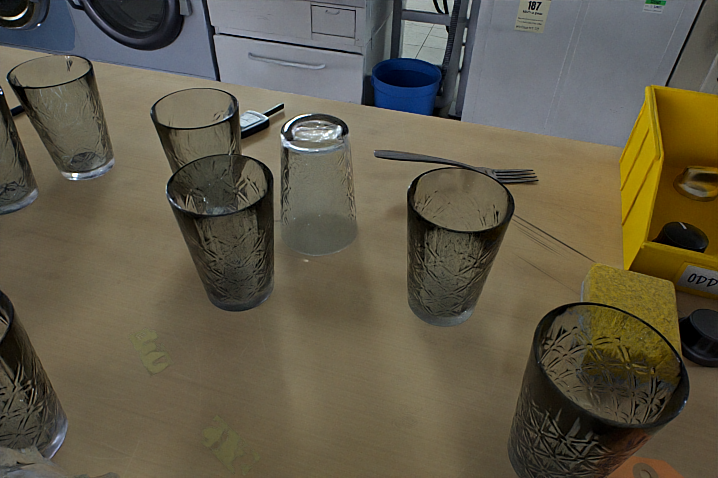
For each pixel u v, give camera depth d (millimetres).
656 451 368
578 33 1786
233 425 376
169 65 2363
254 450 362
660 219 556
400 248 521
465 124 711
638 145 574
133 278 482
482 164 638
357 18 1987
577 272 501
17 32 2508
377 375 410
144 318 447
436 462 359
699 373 418
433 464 358
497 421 383
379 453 363
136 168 615
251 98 753
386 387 402
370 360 420
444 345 433
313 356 422
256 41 2176
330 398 394
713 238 534
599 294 434
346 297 470
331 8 1993
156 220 545
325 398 394
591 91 1897
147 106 728
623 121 1934
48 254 503
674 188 599
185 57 2310
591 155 659
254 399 392
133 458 356
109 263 496
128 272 487
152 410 383
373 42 2161
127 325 441
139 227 536
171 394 393
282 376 407
